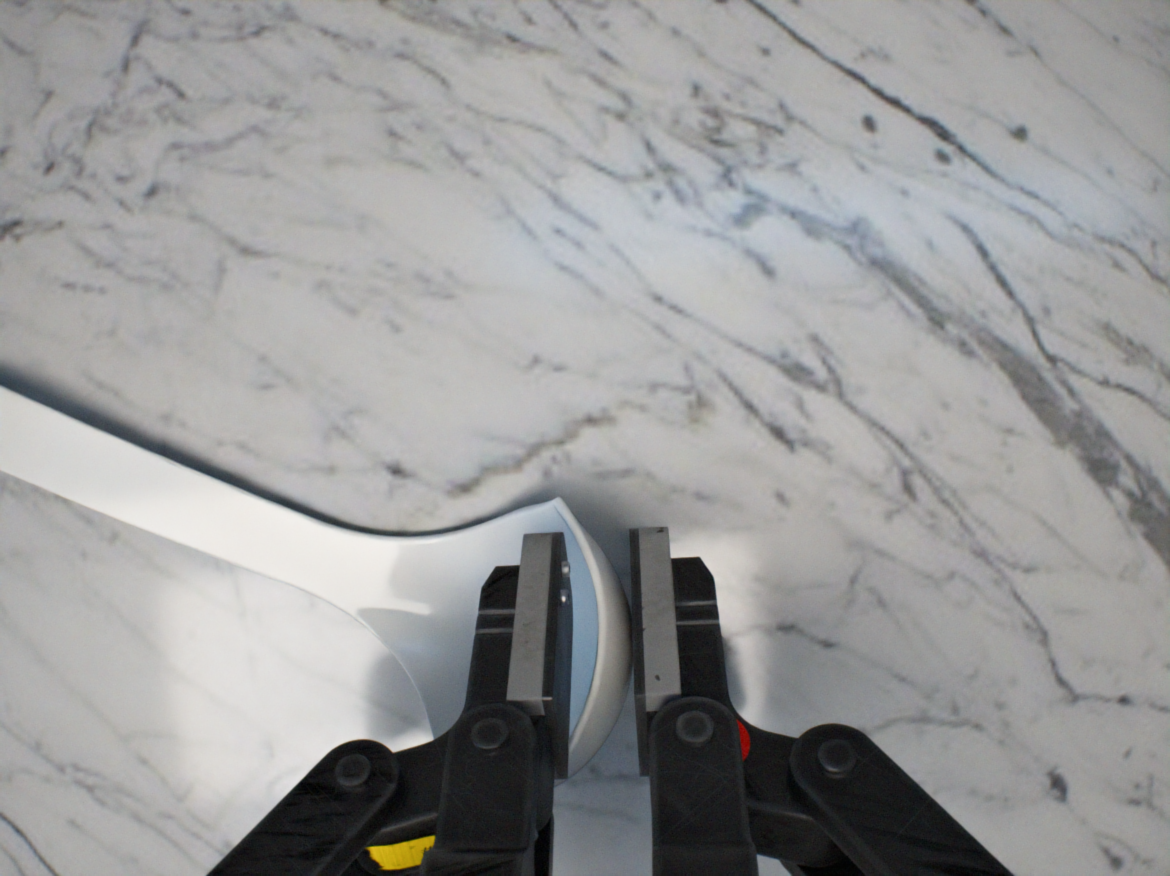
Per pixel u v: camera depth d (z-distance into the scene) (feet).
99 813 0.588
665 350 0.615
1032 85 0.635
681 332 0.616
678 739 0.366
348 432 0.604
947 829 0.315
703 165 0.620
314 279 0.606
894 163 0.627
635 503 0.611
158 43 0.606
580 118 0.617
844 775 0.342
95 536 0.594
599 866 0.603
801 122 0.624
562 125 0.617
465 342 0.609
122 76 0.604
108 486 0.559
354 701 0.599
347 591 0.585
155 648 0.594
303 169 0.608
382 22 0.614
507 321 0.611
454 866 0.310
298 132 0.609
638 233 0.617
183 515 0.568
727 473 0.614
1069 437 0.627
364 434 0.605
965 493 0.622
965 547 0.621
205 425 0.600
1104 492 0.627
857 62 0.628
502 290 0.612
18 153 0.599
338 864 0.336
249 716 0.595
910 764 0.614
